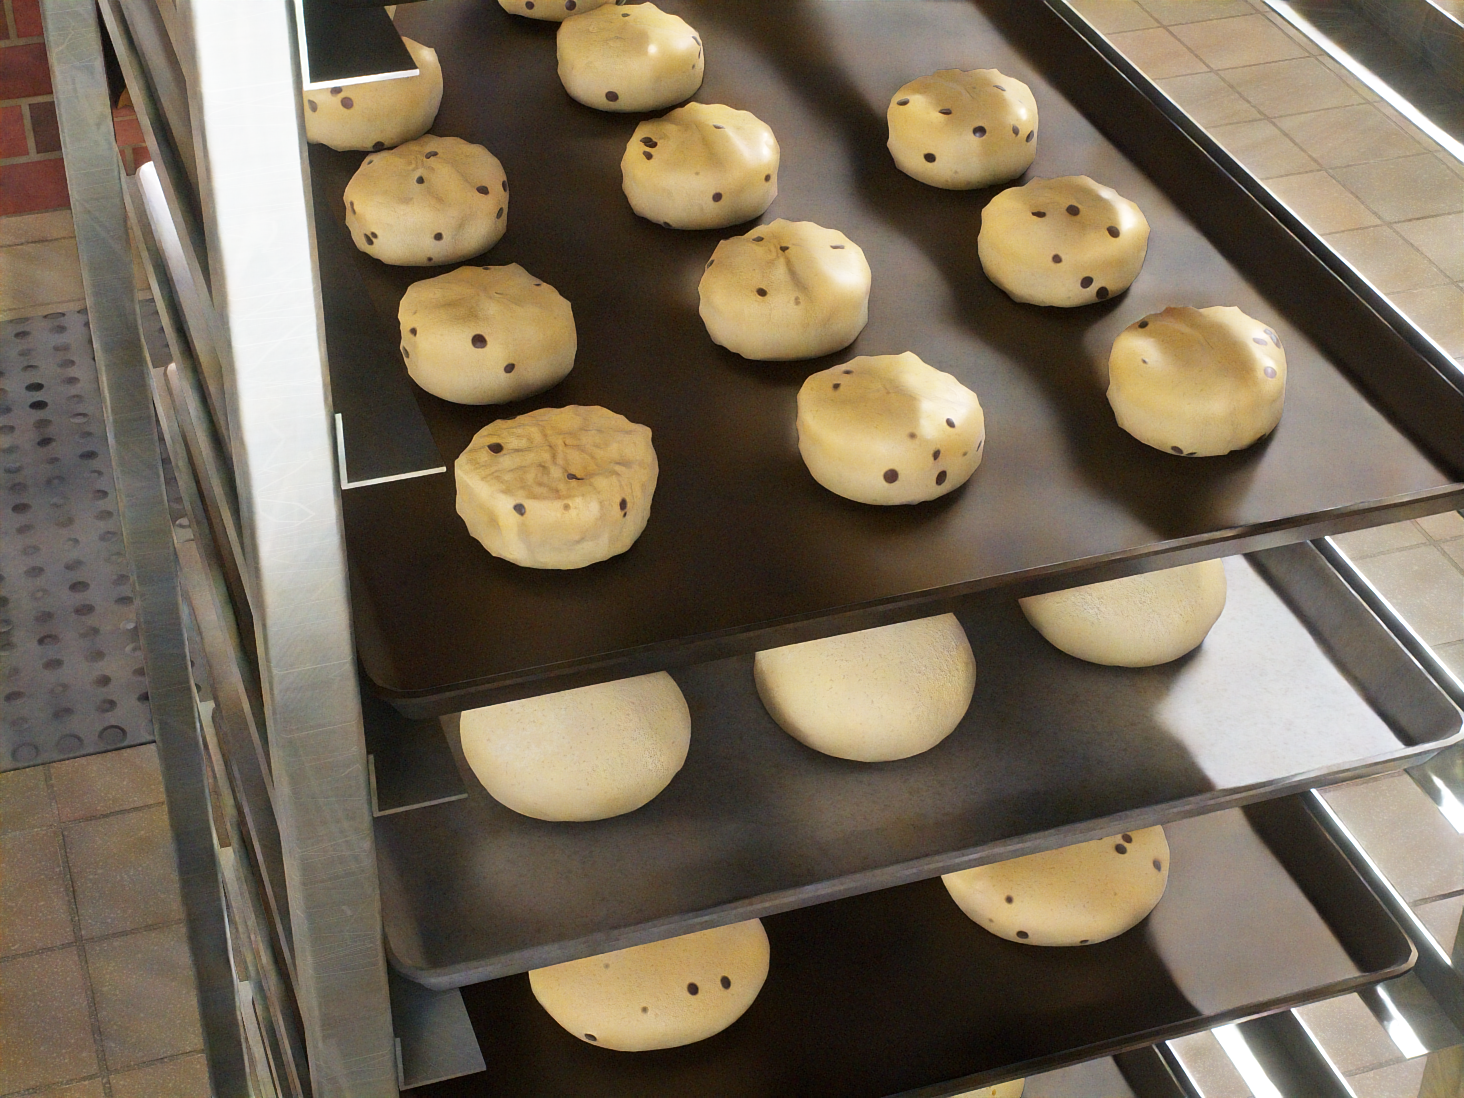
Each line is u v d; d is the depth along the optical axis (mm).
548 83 1135
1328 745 949
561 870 891
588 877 888
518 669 796
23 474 2657
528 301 922
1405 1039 989
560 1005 968
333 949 770
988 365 945
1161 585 968
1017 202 985
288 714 715
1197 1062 2022
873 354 951
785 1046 980
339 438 670
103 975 2087
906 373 880
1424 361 917
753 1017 992
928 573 839
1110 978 1011
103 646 2424
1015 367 944
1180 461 895
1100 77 1117
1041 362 947
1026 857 1024
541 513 819
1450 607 2511
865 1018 992
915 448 852
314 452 670
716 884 886
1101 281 969
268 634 699
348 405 710
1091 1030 988
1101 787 929
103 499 2622
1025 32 1173
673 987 965
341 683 715
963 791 926
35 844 2214
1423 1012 1001
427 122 1084
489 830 907
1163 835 1047
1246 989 1007
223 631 1179
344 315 749
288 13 601
